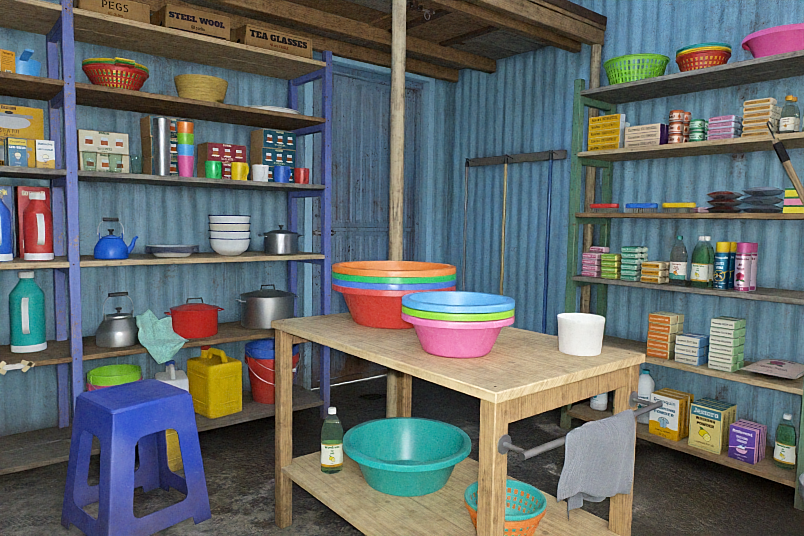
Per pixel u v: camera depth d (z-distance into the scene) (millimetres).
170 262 2515
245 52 2705
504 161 3542
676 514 2132
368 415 3147
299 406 2979
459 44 3376
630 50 2990
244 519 2042
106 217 2457
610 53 3085
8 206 2352
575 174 2886
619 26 3032
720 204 2432
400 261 2141
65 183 2262
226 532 1956
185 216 2946
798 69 2312
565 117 3311
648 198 2950
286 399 1957
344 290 1818
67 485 1973
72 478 1951
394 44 2243
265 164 3005
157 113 2778
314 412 3180
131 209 2779
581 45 3211
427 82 3909
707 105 2709
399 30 2233
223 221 2733
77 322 2303
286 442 1970
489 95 3750
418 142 3963
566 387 1366
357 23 3010
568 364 1423
